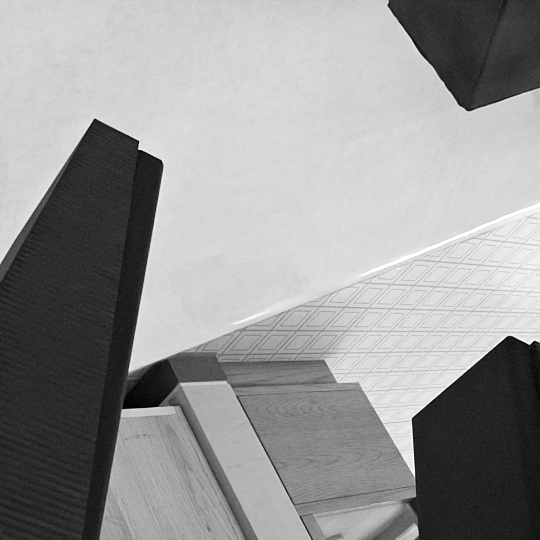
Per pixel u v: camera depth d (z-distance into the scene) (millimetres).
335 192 460
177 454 2017
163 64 352
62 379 51
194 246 443
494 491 71
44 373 50
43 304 53
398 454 2400
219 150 401
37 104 340
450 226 533
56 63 330
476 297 2632
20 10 309
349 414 2390
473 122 467
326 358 2510
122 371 56
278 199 444
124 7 325
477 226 546
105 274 57
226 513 1992
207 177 410
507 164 510
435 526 75
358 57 396
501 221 554
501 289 2663
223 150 402
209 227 437
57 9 314
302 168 435
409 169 473
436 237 535
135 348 485
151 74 353
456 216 527
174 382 2124
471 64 341
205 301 481
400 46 402
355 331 2468
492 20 324
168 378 2136
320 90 400
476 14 330
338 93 407
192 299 475
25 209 377
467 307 2654
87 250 58
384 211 492
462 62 345
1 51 317
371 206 483
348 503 2189
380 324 2500
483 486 73
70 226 58
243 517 1988
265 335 2280
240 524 1992
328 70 393
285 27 365
